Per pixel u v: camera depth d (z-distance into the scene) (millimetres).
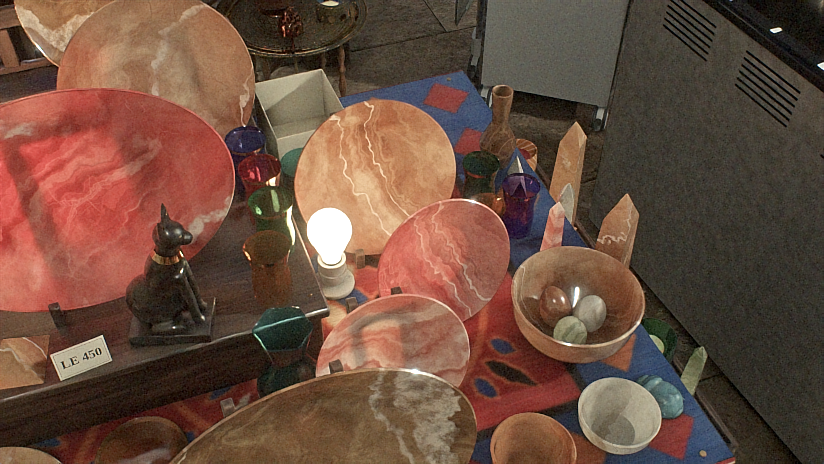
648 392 1083
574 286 1226
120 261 1104
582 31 2650
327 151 1238
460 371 1084
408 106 1213
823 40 1657
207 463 885
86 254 1098
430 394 938
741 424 2106
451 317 1048
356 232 1289
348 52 3104
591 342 1186
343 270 1236
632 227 1294
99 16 1115
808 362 1842
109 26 1140
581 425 1063
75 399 1055
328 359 1030
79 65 1141
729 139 1856
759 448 2061
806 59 1603
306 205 1236
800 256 1768
